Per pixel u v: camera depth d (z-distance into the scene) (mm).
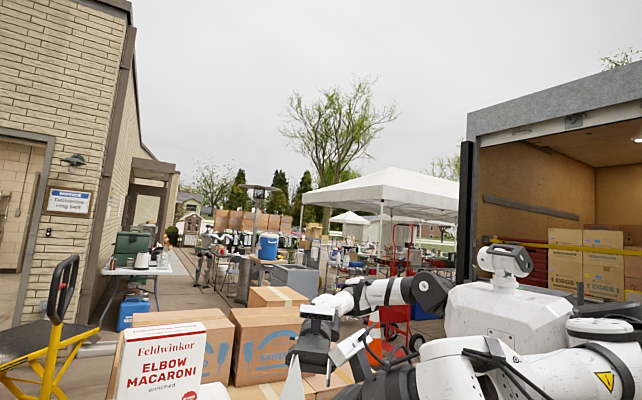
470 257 4057
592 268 3262
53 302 1171
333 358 459
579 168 6029
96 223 3103
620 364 393
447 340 412
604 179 6235
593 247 3278
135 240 3937
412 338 3760
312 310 775
